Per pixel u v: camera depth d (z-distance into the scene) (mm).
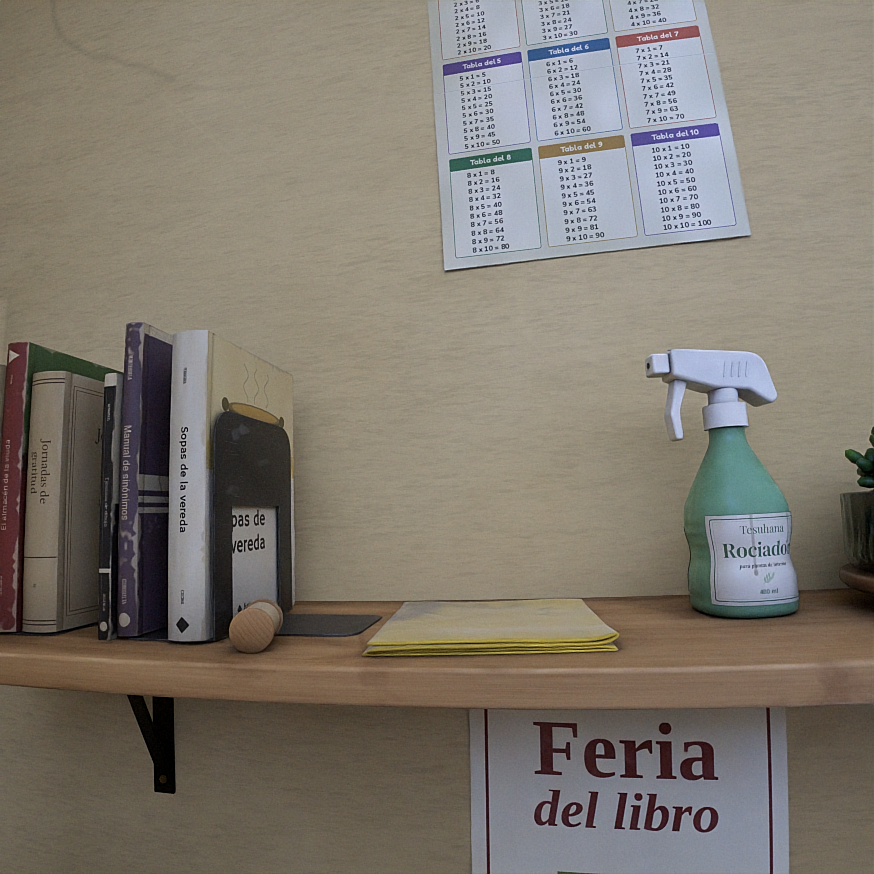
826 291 501
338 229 596
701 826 462
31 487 415
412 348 565
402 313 571
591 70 568
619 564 505
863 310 493
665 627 366
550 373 537
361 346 575
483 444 540
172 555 377
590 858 475
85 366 490
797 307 504
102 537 395
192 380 390
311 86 626
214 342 405
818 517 479
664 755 475
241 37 654
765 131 529
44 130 694
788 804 454
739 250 519
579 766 487
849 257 500
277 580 478
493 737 503
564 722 494
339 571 550
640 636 346
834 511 477
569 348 537
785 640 312
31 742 588
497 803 495
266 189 619
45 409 420
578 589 508
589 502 516
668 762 474
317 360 581
